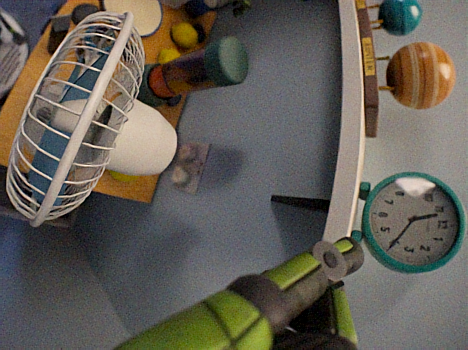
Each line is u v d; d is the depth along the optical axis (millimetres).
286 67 457
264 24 571
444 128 199
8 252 581
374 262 215
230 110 538
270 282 51
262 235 353
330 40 393
